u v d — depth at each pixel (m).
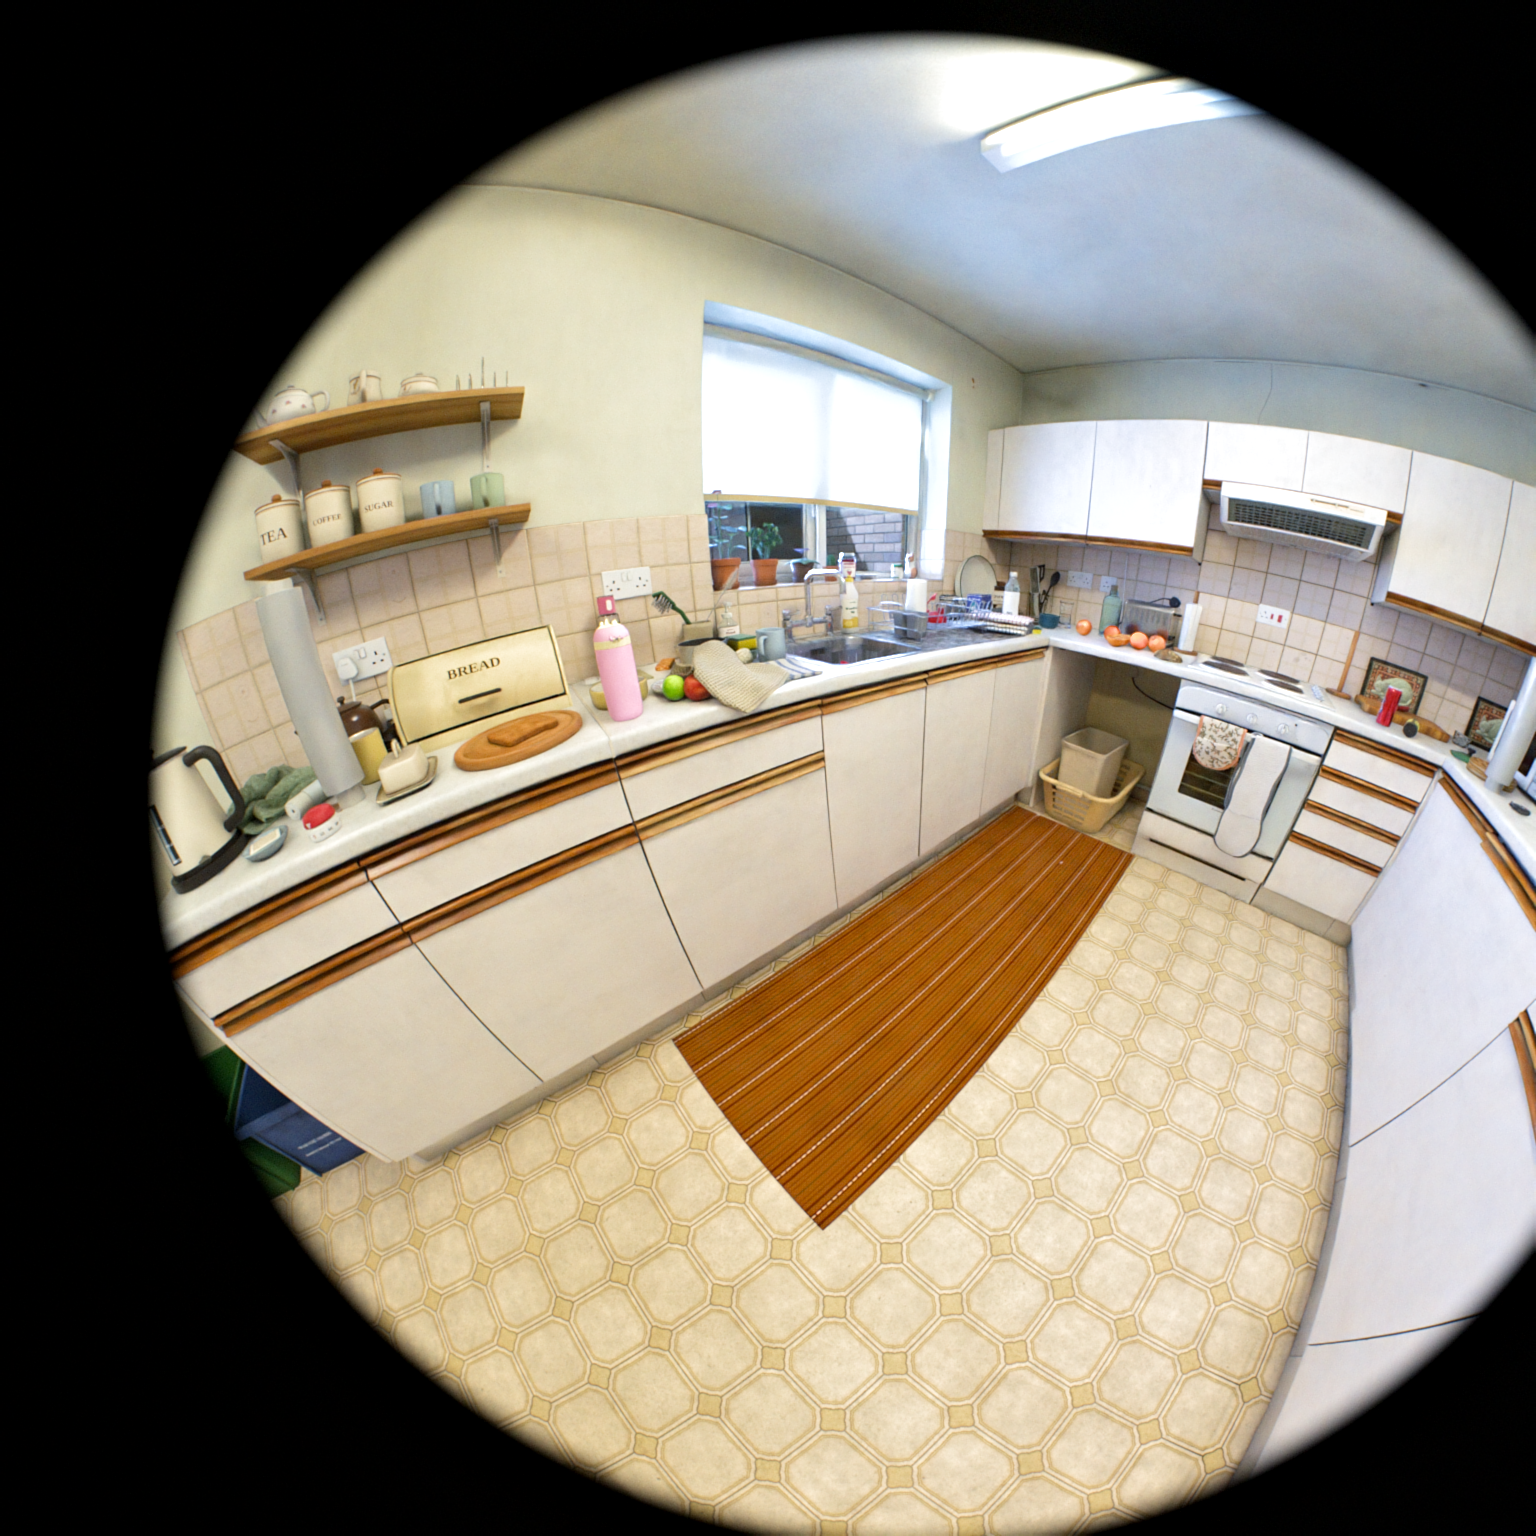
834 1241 0.661
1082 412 1.751
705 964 1.055
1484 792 0.659
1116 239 0.688
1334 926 1.354
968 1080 1.025
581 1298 0.433
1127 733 2.321
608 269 0.560
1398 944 0.875
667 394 0.878
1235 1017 1.142
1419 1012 0.632
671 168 0.385
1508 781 0.619
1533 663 0.510
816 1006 1.212
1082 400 1.719
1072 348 1.457
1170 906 1.623
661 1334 0.421
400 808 0.444
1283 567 1.473
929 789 1.554
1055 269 0.901
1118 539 1.692
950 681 1.416
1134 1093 0.967
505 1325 0.314
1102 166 0.421
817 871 1.268
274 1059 0.246
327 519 0.356
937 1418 0.345
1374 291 0.461
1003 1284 0.585
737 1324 0.476
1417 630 1.154
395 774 0.458
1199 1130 0.847
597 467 0.851
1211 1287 0.505
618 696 0.730
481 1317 0.302
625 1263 0.530
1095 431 1.535
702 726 0.825
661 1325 0.438
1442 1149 0.350
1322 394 1.024
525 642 0.765
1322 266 0.481
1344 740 1.145
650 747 0.776
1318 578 1.385
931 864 1.847
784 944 1.365
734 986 1.251
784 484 1.414
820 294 0.988
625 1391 0.295
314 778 0.459
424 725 0.609
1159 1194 0.721
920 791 1.517
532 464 0.725
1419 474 0.789
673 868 0.898
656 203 0.491
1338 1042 0.987
